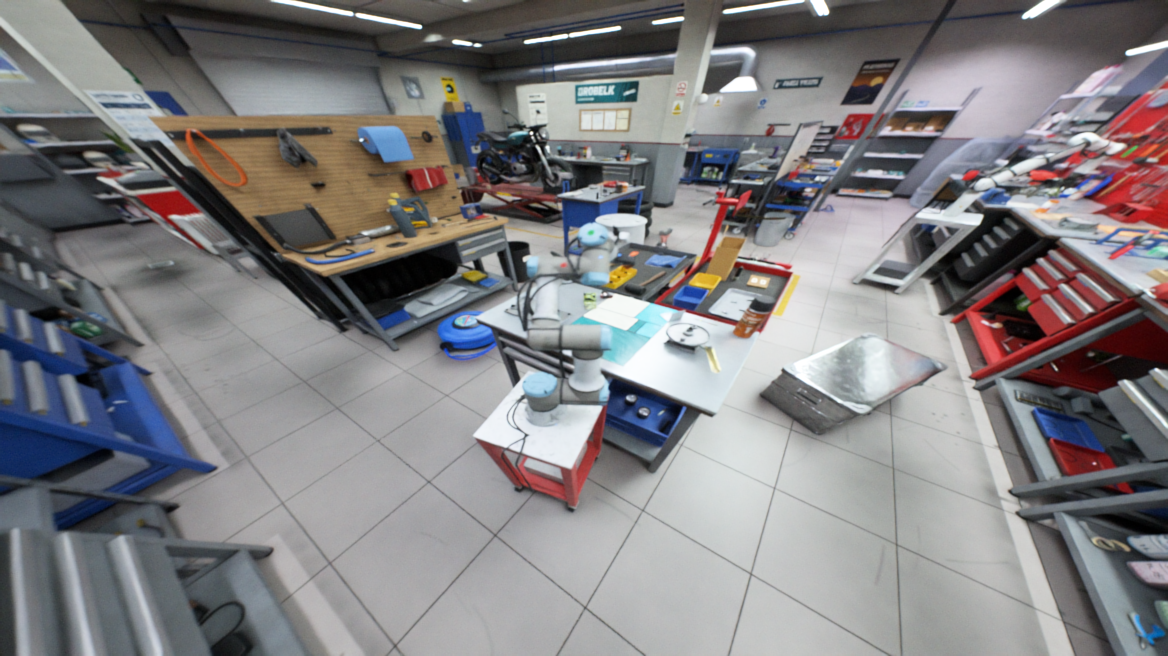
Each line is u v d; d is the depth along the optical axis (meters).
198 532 1.264
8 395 0.968
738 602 1.066
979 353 2.155
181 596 0.783
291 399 1.863
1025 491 1.308
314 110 6.181
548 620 1.033
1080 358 1.882
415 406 1.808
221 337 2.404
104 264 3.666
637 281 1.579
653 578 1.124
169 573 0.818
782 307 2.695
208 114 5.245
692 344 0.946
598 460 1.512
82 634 0.565
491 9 4.859
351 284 2.272
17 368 1.162
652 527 1.263
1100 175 2.475
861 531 1.243
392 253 1.829
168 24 4.520
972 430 1.634
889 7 4.676
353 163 1.841
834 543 1.210
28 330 1.413
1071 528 1.116
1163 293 1.207
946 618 1.027
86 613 0.593
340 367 2.099
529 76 7.650
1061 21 4.087
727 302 1.391
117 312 2.736
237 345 2.316
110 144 4.694
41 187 4.450
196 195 1.767
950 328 2.409
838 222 4.794
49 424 1.023
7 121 4.054
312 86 6.003
